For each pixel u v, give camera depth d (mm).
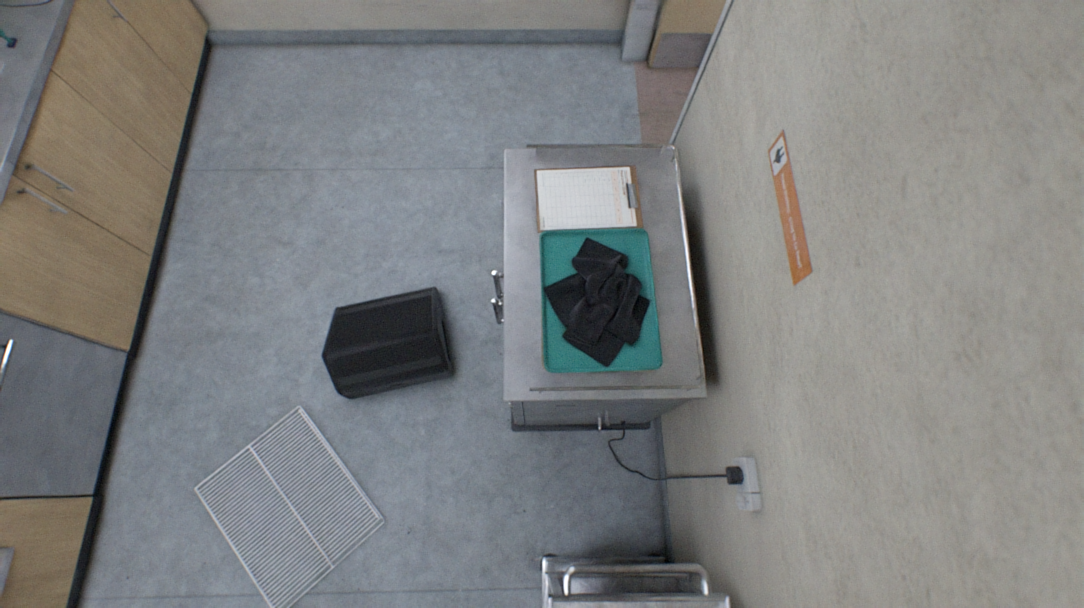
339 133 2865
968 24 673
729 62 1465
